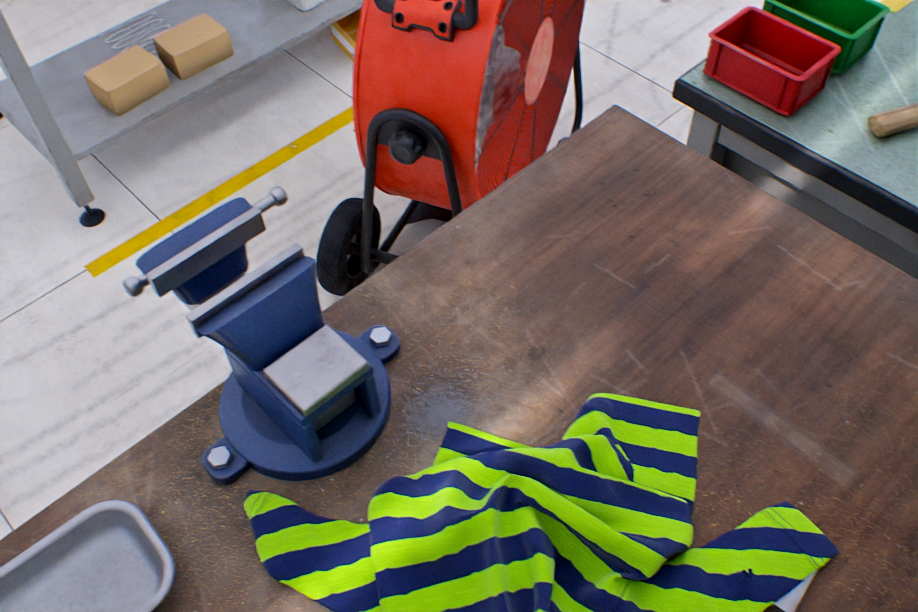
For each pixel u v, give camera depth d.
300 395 0.621
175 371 1.782
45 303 1.905
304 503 0.670
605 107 2.254
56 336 1.848
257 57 2.126
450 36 1.390
